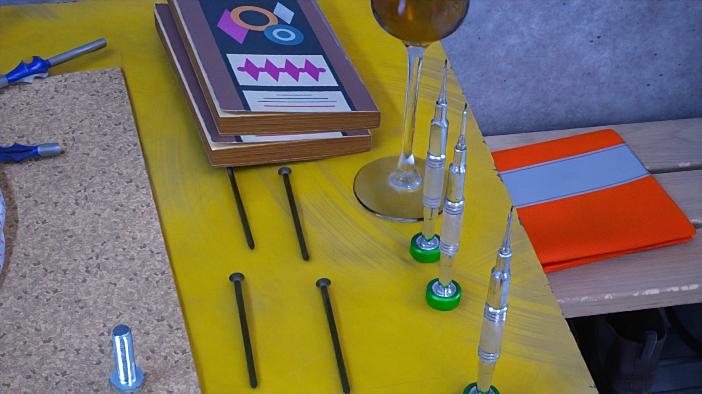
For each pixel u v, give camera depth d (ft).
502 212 2.445
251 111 2.461
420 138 2.629
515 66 4.907
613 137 4.958
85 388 2.036
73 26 2.933
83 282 2.233
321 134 2.529
